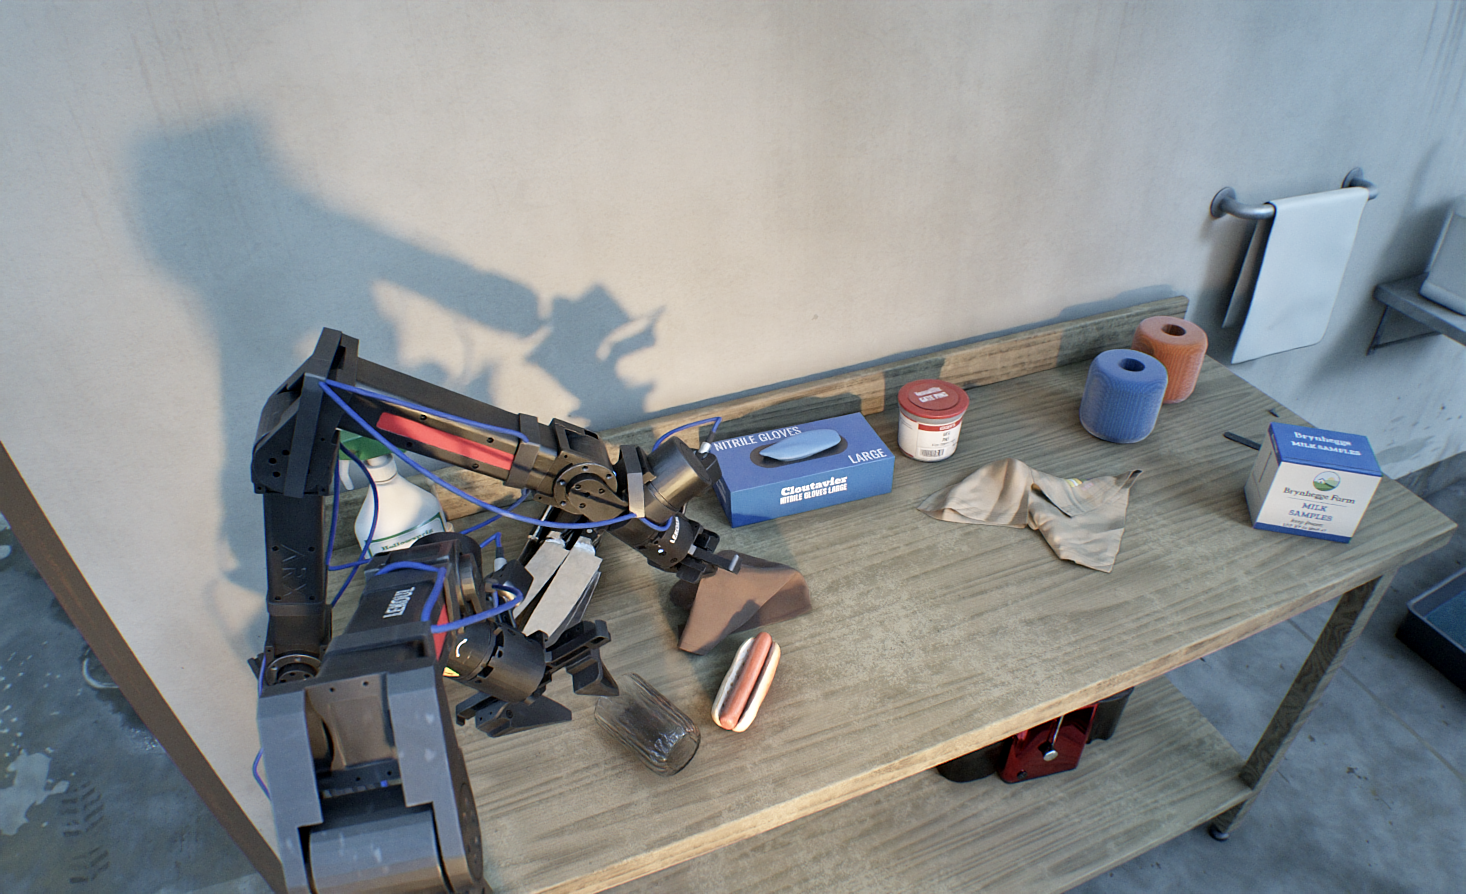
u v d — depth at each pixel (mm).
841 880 1482
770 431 1265
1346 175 1560
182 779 1883
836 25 1061
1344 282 1745
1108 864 1480
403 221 1008
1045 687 966
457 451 755
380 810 407
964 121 1204
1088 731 1566
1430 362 2079
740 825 856
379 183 974
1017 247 1369
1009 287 1411
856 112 1139
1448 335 1665
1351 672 2019
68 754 1930
